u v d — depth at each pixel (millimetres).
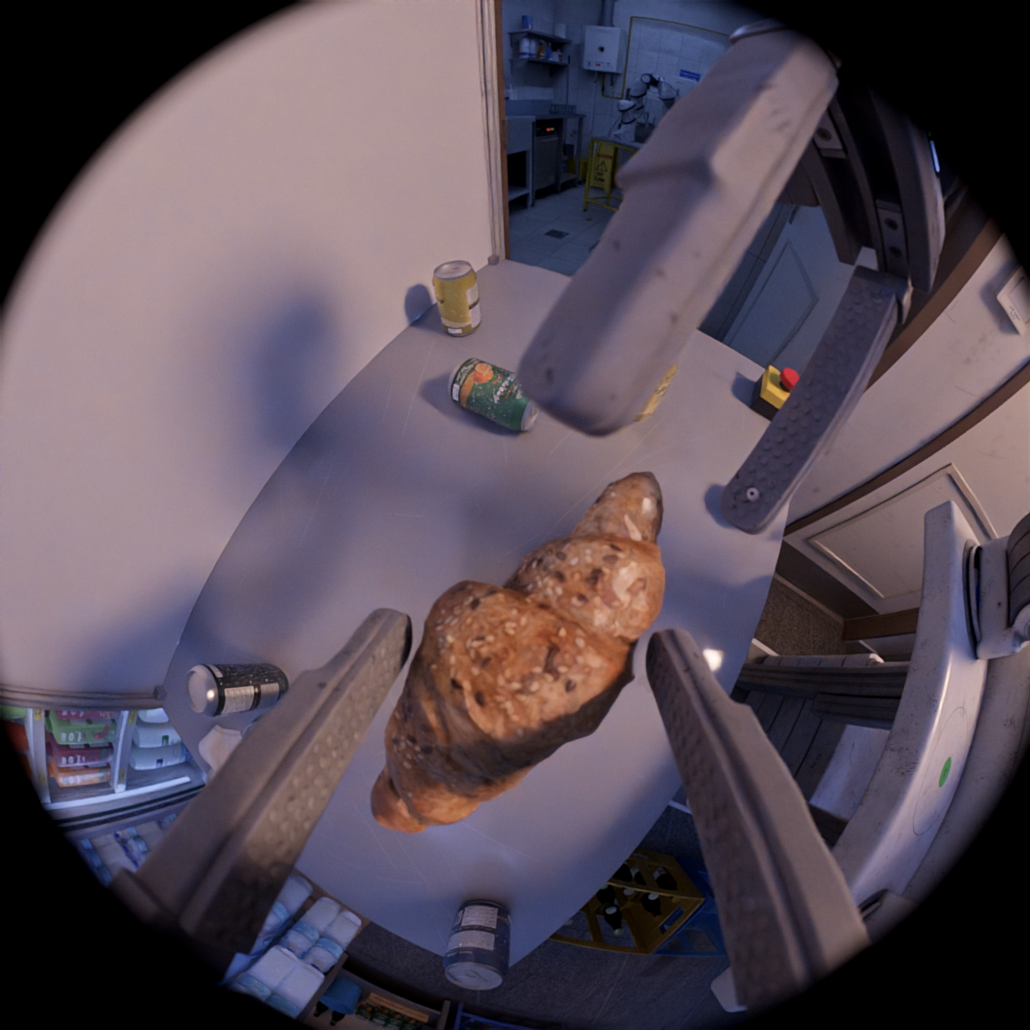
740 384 458
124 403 159
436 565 362
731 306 1221
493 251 553
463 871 234
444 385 450
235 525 375
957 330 134
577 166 2201
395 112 192
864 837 77
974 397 161
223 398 277
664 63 898
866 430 386
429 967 472
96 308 85
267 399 339
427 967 471
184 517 285
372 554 367
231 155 103
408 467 405
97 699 152
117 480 178
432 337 488
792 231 551
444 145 286
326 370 406
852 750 338
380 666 75
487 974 105
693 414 432
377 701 73
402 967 454
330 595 349
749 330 859
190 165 77
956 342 146
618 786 275
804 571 948
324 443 421
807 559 889
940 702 91
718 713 55
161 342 171
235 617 335
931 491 377
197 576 331
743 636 327
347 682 62
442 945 178
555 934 448
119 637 205
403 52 112
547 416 428
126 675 215
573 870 235
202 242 149
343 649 73
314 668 319
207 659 311
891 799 80
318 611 342
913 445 318
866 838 74
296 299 295
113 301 98
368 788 271
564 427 422
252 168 133
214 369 248
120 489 185
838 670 398
